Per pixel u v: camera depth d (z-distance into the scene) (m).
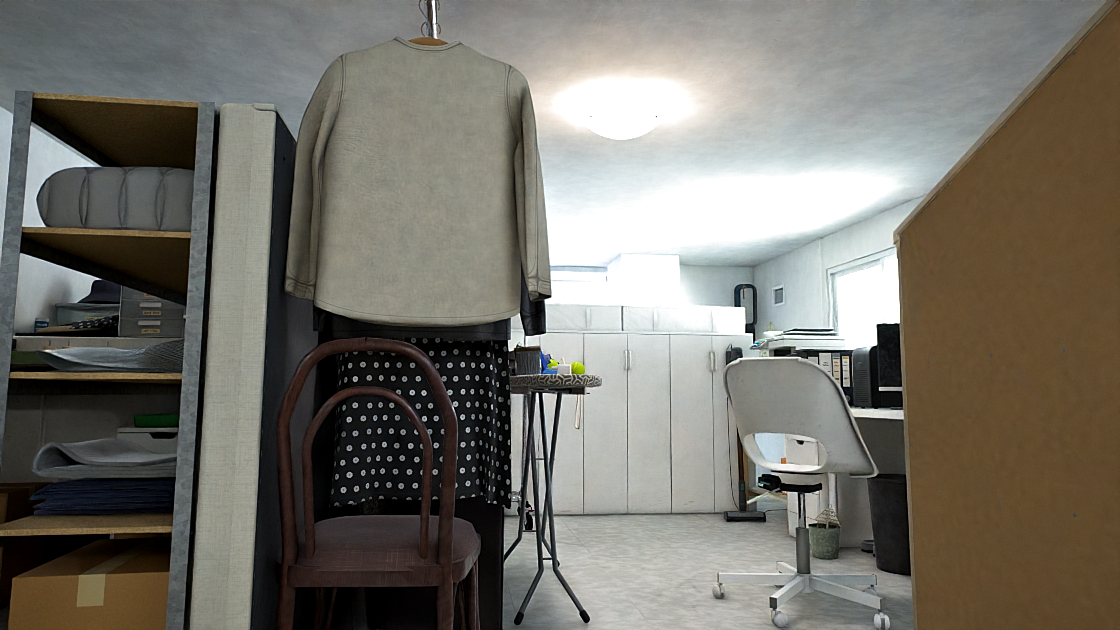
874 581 2.980
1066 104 0.994
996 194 1.098
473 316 1.691
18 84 3.164
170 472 1.654
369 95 1.701
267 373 1.589
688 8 2.494
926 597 1.207
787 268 6.718
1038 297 1.024
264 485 1.587
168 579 1.552
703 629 2.600
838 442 2.746
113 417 3.308
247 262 1.568
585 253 6.822
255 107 1.605
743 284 7.168
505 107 1.761
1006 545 1.062
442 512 1.568
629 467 5.098
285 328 1.752
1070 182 0.984
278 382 1.691
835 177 4.408
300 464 1.969
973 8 2.491
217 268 1.559
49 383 1.691
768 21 2.578
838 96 3.219
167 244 1.643
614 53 2.824
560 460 5.040
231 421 1.530
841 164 4.160
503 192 1.739
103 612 1.526
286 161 1.723
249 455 1.528
